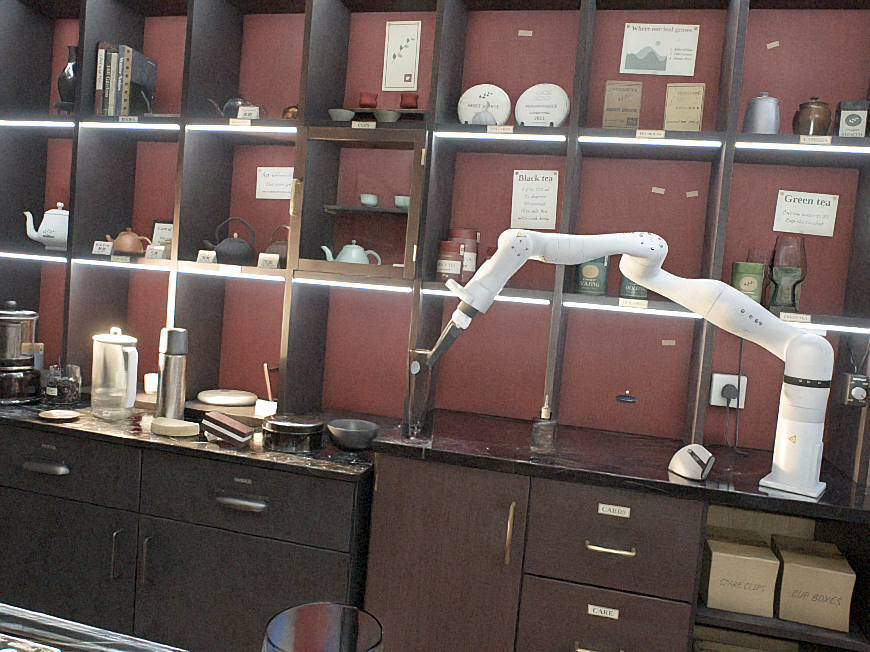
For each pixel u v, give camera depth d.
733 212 1.945
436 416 2.045
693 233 1.974
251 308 2.327
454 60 2.004
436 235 2.003
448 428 1.890
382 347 2.219
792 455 1.523
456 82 2.050
